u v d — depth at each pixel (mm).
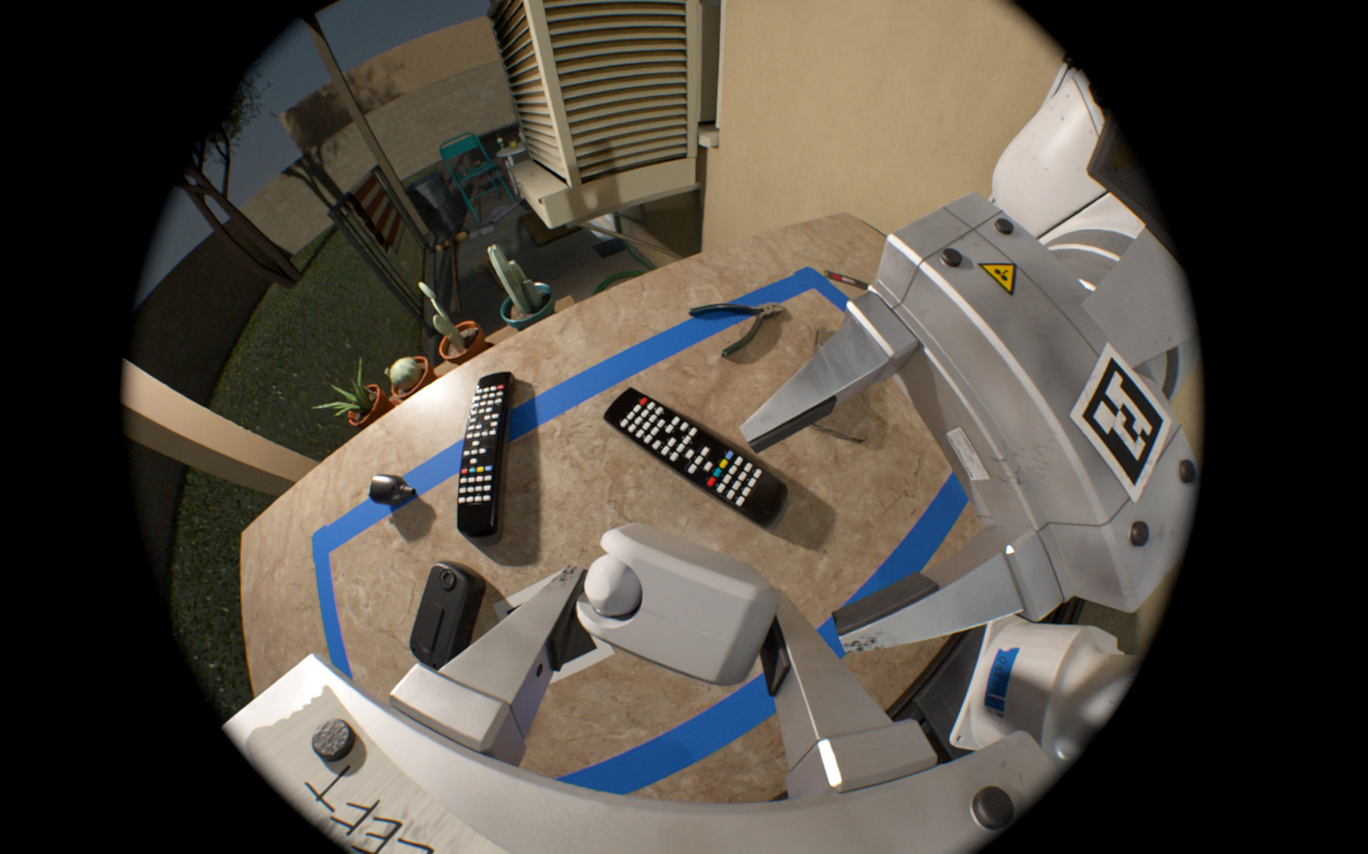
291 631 171
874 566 214
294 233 3525
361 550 232
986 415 57
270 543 223
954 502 229
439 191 1872
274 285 3038
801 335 340
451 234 2206
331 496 263
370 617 198
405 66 3296
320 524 244
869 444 269
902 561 211
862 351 80
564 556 236
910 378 86
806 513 243
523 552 238
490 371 338
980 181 268
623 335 351
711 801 128
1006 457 52
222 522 898
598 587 74
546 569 231
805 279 392
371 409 639
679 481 265
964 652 136
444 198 1954
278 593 191
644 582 71
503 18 390
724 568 84
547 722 166
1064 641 74
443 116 3999
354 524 246
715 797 130
